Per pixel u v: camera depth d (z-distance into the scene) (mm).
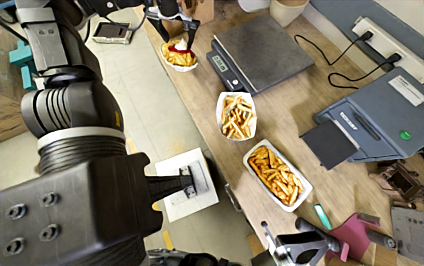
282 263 251
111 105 237
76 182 139
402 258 390
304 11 700
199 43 642
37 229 126
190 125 1477
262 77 512
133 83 1646
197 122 521
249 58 540
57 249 122
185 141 1424
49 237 120
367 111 360
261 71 521
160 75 1679
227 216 1213
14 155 1391
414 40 433
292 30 664
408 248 369
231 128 496
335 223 418
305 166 469
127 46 1826
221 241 1157
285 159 437
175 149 1399
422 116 355
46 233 123
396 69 400
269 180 412
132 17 1995
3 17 1875
